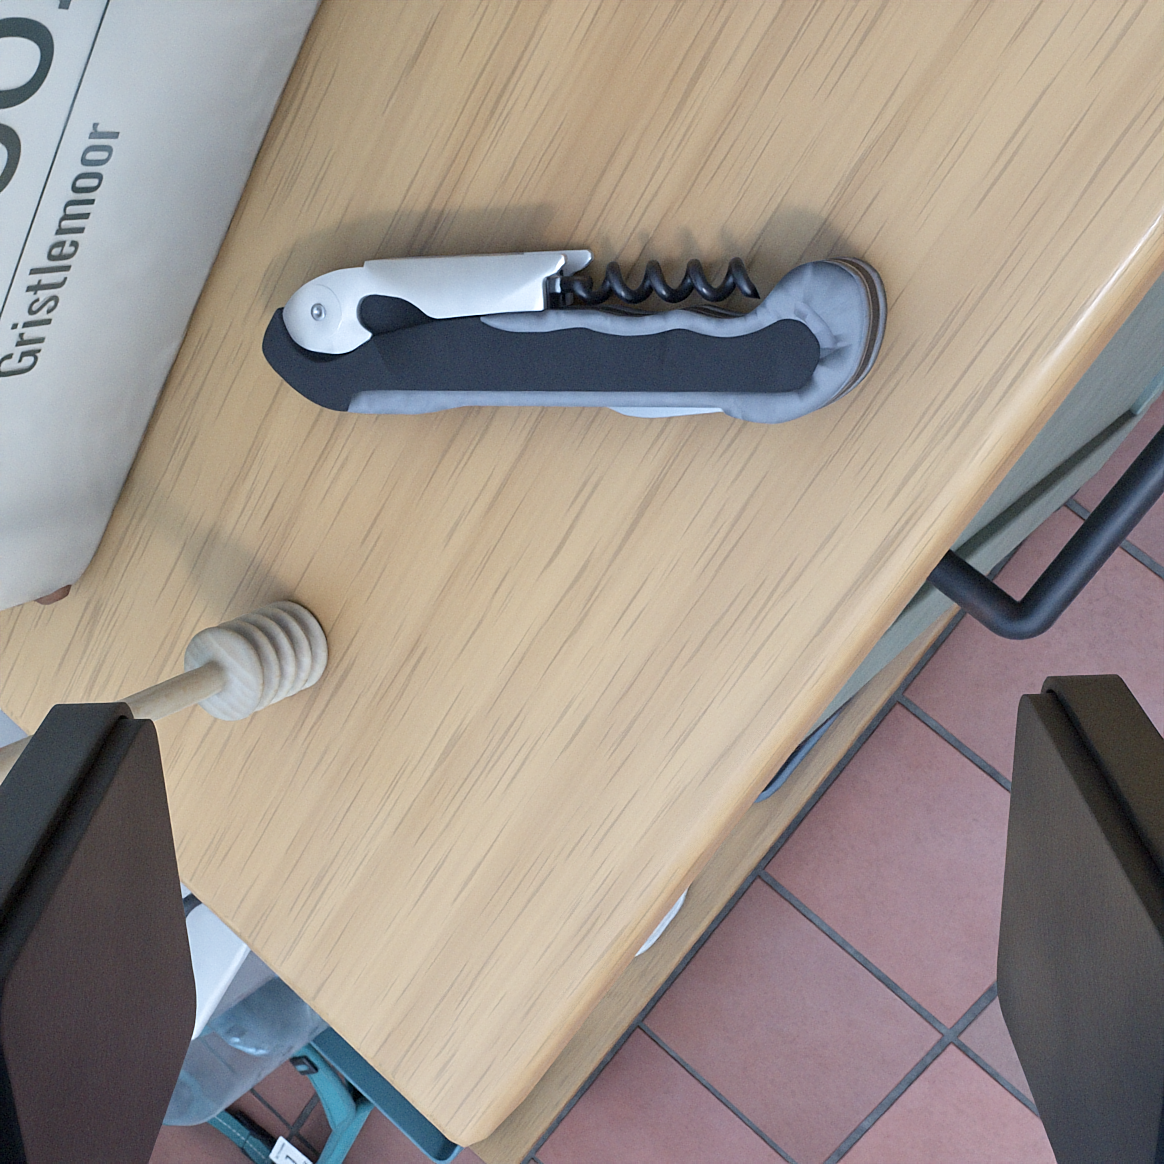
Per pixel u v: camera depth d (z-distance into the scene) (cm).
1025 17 26.3
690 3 28.8
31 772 11.6
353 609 35.5
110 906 11.6
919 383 28.6
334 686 36.3
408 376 31.8
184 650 38.1
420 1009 37.4
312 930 38.4
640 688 32.7
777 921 134.8
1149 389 97.9
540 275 30.0
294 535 35.7
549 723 33.9
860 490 29.5
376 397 32.3
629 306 30.7
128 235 31.4
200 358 35.7
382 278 31.6
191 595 37.5
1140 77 25.8
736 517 30.8
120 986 11.8
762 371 28.4
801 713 31.5
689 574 31.5
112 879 11.6
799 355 28.1
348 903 37.6
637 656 32.5
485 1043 36.8
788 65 28.3
